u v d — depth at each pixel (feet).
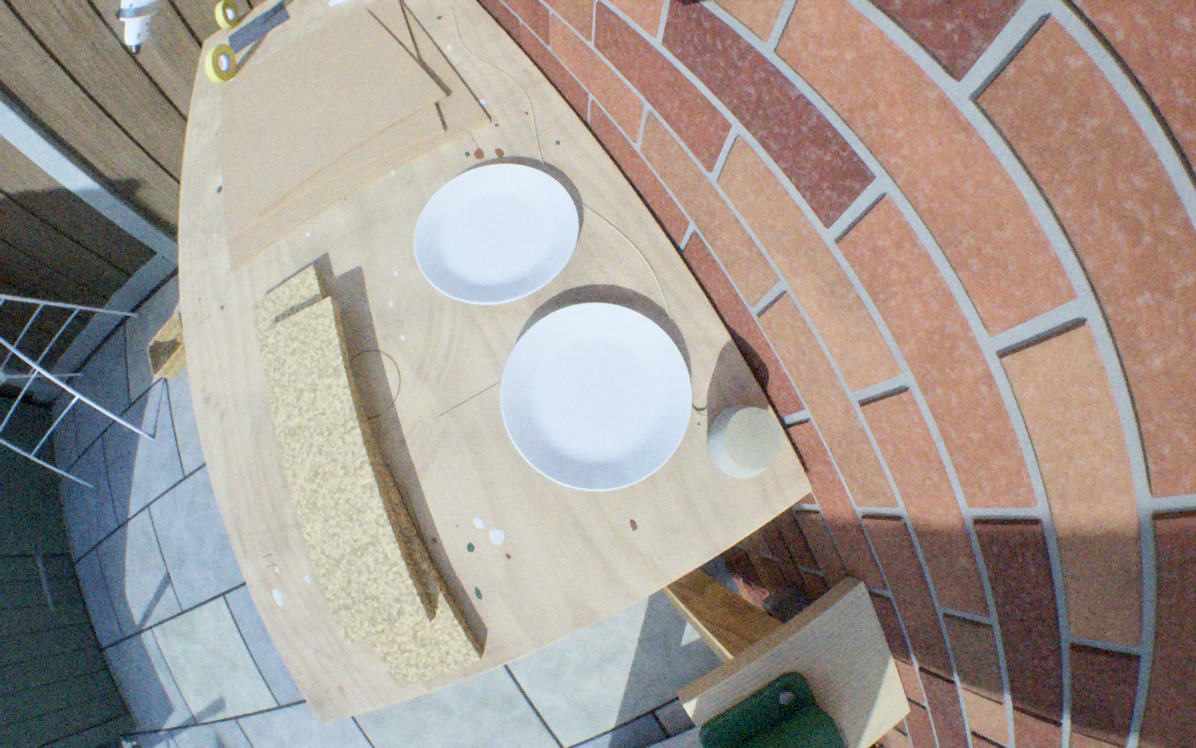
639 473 1.320
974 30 0.306
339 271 1.496
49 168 1.744
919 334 0.735
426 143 1.610
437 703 3.554
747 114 0.885
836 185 0.765
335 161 1.563
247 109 1.636
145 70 2.035
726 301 1.472
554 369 1.425
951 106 0.427
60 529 3.316
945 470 0.798
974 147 0.429
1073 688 0.392
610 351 1.444
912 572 1.014
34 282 2.464
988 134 0.399
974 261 0.536
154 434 3.972
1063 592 0.472
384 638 1.170
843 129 0.674
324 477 1.219
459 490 1.345
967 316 0.608
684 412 1.364
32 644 1.731
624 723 3.584
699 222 1.372
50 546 2.951
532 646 1.243
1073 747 0.334
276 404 1.261
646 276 1.523
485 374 1.429
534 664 3.708
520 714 3.573
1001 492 0.625
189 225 1.543
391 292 1.482
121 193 2.913
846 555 1.383
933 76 0.429
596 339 1.450
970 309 0.595
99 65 1.524
